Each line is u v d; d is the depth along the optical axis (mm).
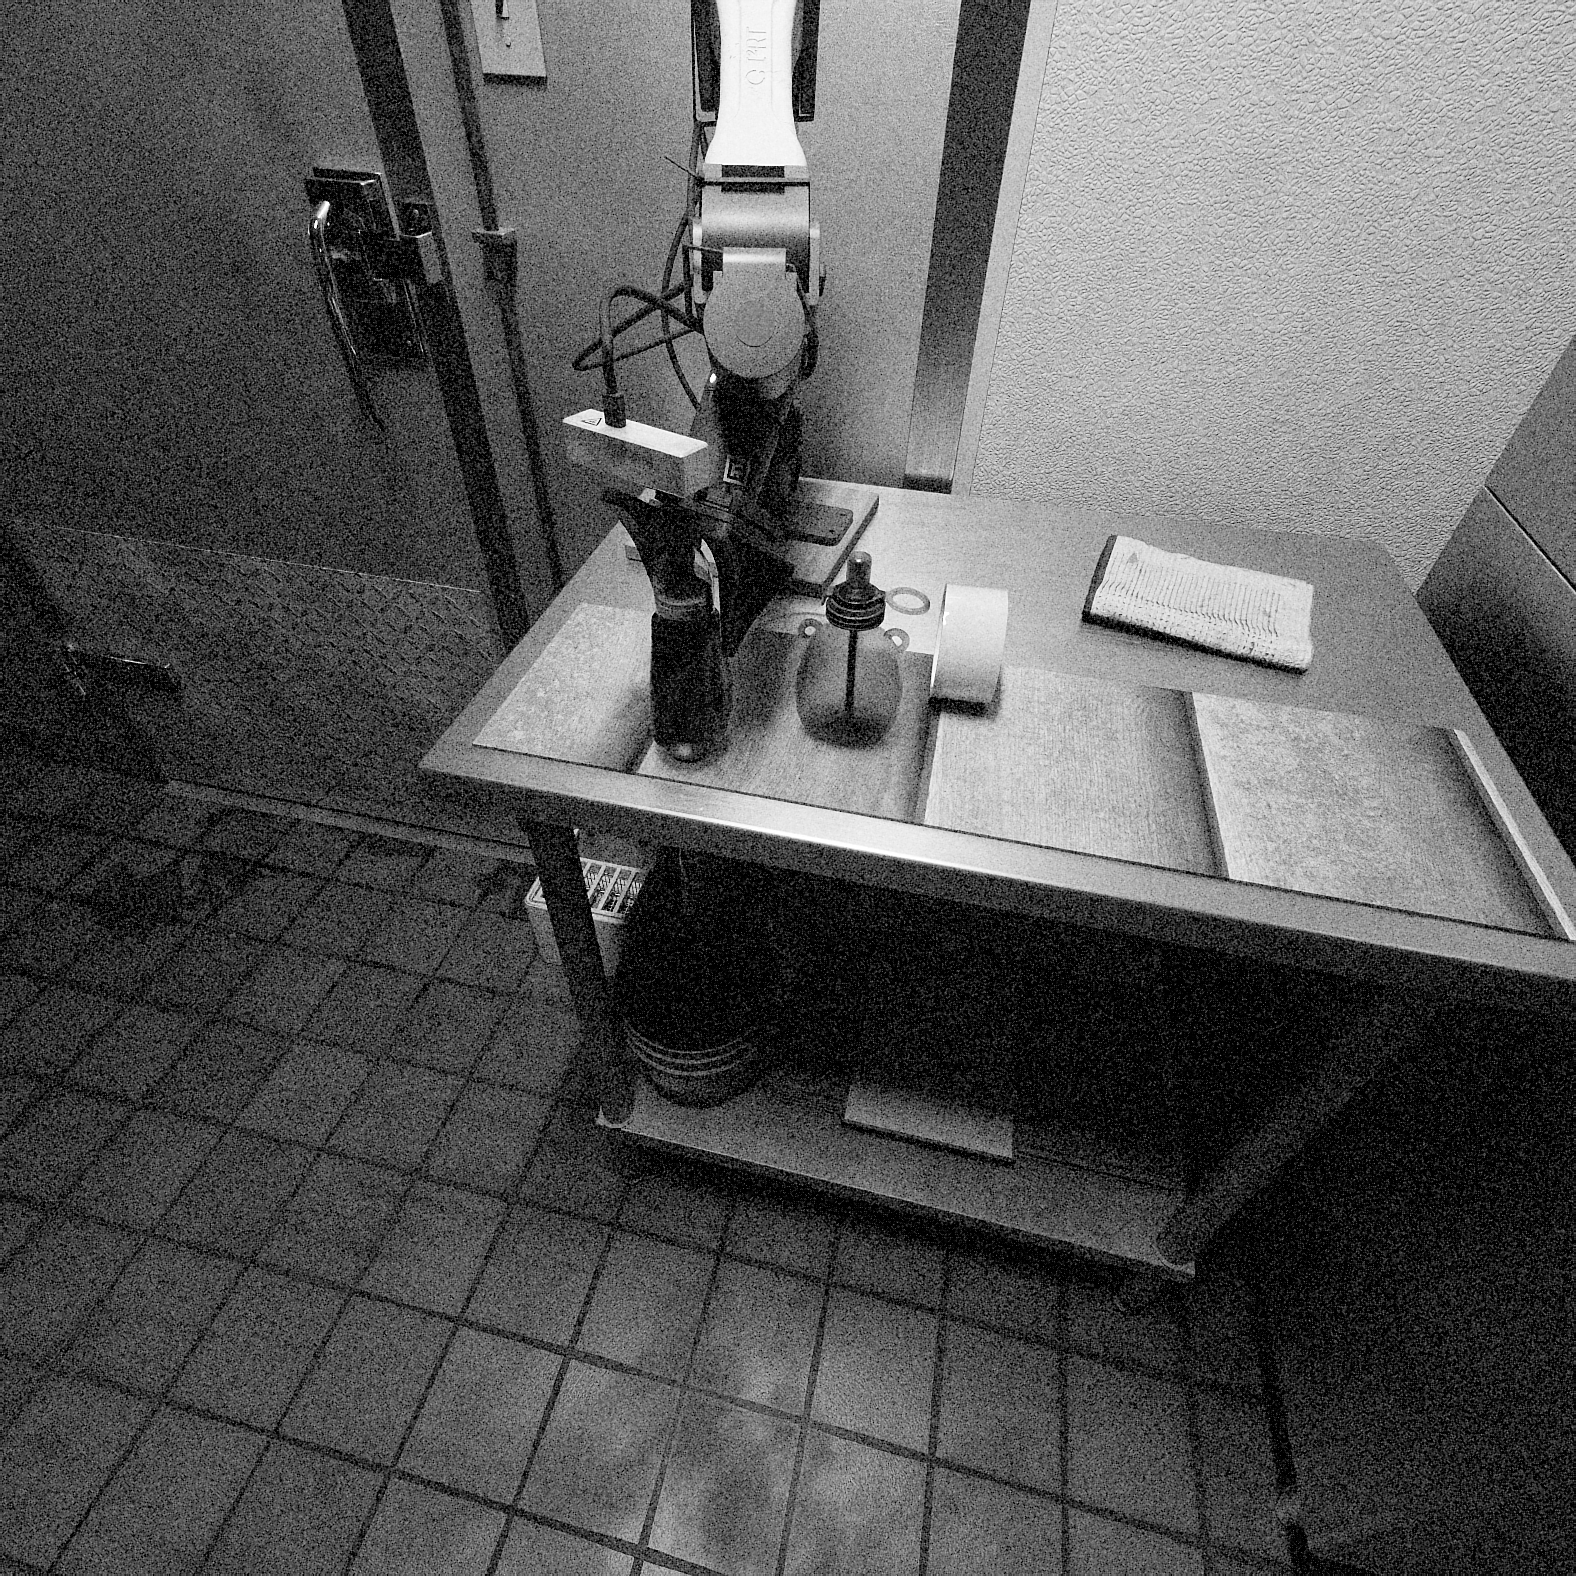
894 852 599
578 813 644
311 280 1066
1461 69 725
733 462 548
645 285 979
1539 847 615
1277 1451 1068
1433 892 578
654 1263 1204
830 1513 1015
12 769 1912
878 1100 1137
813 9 613
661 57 839
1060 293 892
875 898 1435
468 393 1114
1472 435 895
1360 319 850
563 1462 1044
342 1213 1245
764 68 556
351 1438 1059
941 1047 1195
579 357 681
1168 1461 1058
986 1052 1191
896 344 959
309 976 1535
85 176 1048
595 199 933
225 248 1065
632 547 882
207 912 1635
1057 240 862
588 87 869
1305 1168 1008
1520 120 737
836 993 1262
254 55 920
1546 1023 688
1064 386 949
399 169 957
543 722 690
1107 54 765
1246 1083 1198
